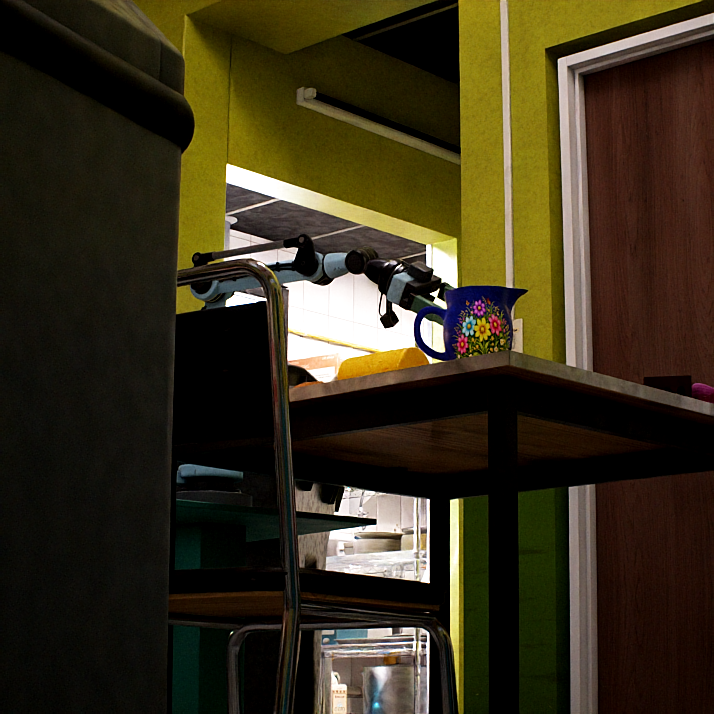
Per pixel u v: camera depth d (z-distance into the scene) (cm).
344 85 615.4
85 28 86.4
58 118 83.6
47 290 81.5
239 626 243.5
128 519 86.0
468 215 456.9
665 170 424.3
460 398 227.0
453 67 649.4
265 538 332.1
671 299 416.8
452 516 630.1
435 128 652.2
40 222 81.5
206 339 208.9
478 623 431.0
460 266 651.0
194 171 552.4
